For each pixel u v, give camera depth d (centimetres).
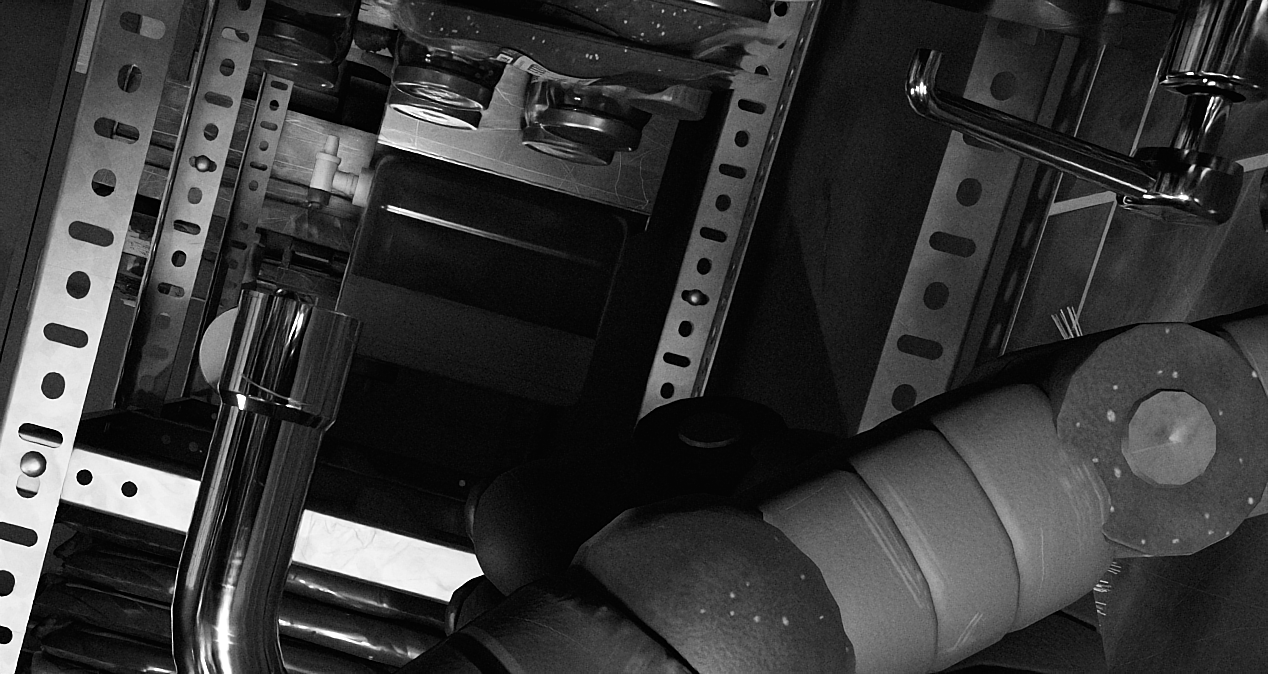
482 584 20.1
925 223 96.1
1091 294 86.1
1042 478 14.2
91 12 668.8
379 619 104.2
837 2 154.9
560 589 13.9
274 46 162.0
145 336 156.4
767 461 18.2
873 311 121.3
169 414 227.8
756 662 13.5
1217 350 14.5
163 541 103.5
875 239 125.3
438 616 103.6
